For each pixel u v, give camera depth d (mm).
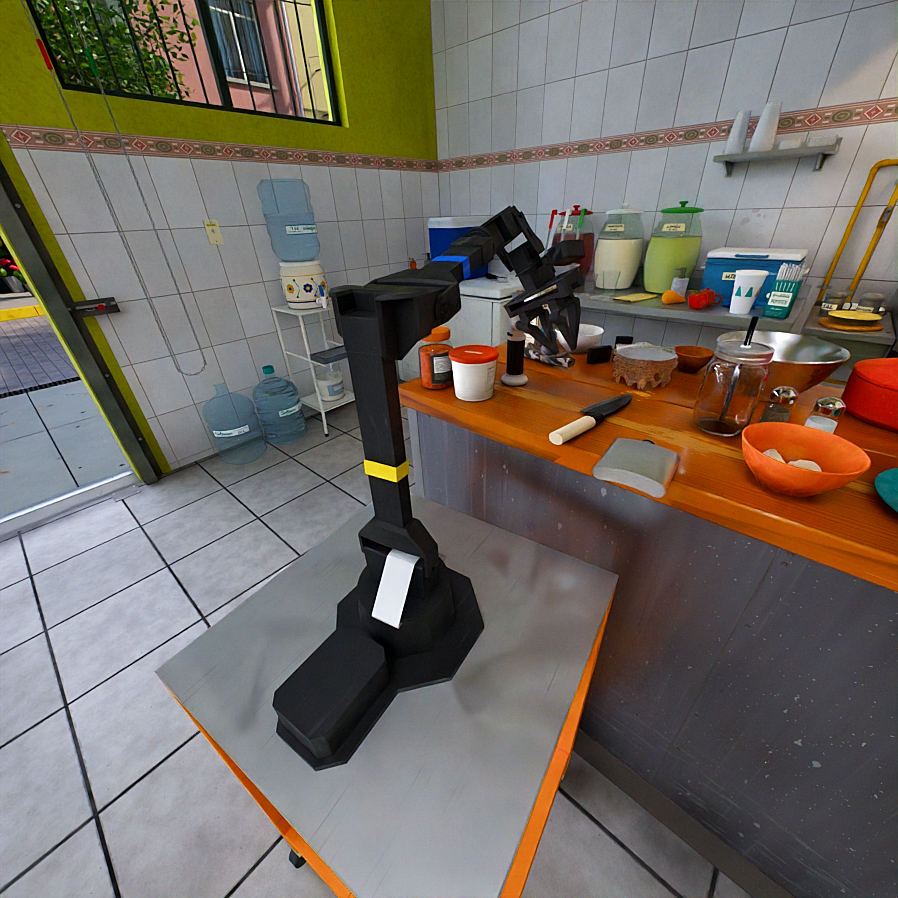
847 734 560
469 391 775
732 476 549
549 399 788
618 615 758
